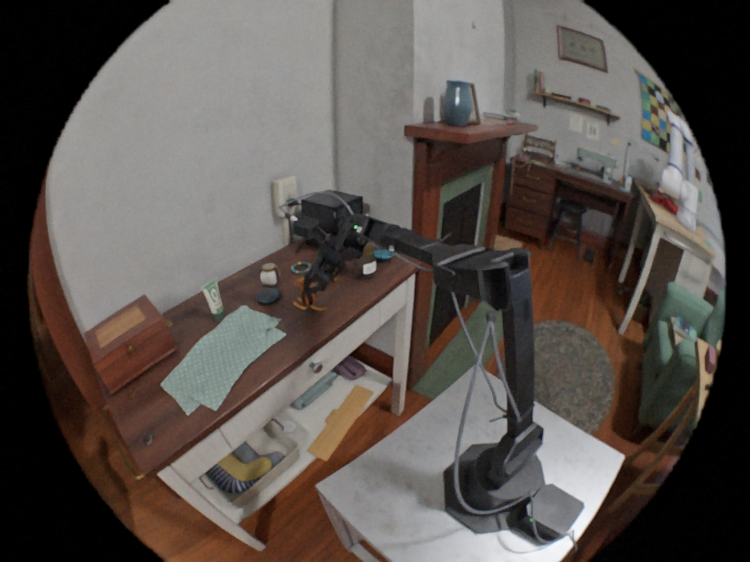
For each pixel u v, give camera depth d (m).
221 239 0.905
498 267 0.355
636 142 2.112
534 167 2.479
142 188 0.641
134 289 0.703
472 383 0.343
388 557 0.405
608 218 2.669
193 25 0.522
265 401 0.665
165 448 0.448
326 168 1.162
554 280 2.357
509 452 0.408
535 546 0.379
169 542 0.708
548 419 0.636
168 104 0.604
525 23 2.172
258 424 0.665
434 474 0.552
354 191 1.207
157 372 0.602
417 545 0.424
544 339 1.800
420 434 0.634
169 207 0.728
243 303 0.828
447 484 0.523
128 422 0.473
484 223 1.824
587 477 0.485
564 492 0.428
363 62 0.926
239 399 0.569
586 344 1.731
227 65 0.687
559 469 0.521
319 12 0.821
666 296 1.228
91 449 0.952
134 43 0.389
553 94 2.355
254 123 0.849
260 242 1.034
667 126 1.701
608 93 2.062
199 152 0.744
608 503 0.846
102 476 0.839
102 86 0.389
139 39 0.395
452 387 0.739
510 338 0.385
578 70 2.142
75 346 0.539
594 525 0.772
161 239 0.737
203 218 0.830
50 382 1.150
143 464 0.403
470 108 0.900
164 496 0.923
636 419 1.202
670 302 1.199
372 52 0.889
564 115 2.496
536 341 1.787
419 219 1.108
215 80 0.682
